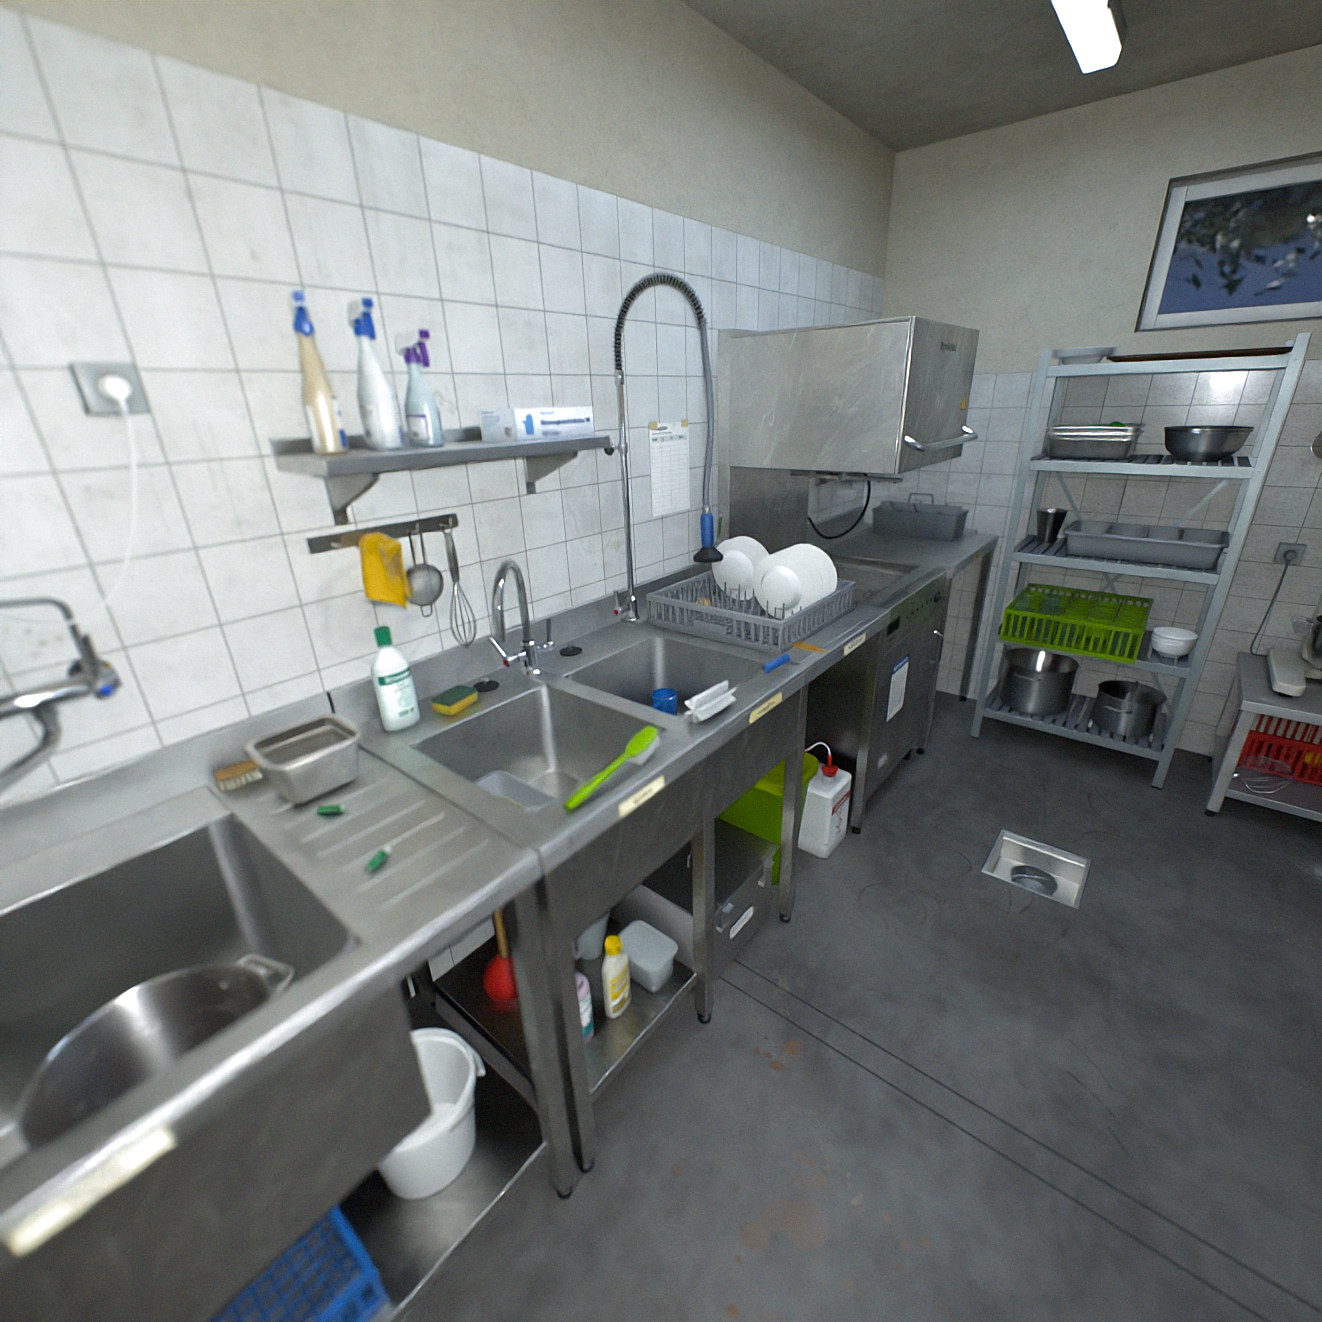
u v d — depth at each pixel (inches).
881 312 123.58
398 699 55.13
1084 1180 53.15
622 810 45.69
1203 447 89.41
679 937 69.55
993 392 116.06
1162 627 103.02
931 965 73.47
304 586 51.84
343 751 46.62
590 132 63.30
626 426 76.44
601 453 74.24
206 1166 28.15
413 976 67.36
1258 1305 45.66
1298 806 90.25
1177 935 76.50
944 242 113.39
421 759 51.44
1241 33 78.01
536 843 40.51
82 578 41.09
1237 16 74.36
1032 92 91.94
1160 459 99.44
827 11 71.04
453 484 60.25
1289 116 84.49
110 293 39.13
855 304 114.67
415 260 52.90
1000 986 70.63
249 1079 28.19
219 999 41.45
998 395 115.71
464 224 55.45
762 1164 54.91
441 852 40.66
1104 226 99.42
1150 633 110.64
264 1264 31.60
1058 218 102.57
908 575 99.02
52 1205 23.30
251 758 44.89
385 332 52.32
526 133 58.04
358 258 49.50
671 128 71.42
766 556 77.02
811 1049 64.44
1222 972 71.52
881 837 94.87
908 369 72.06
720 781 57.60
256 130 42.87
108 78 37.05
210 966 40.42
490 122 55.21
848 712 91.61
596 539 76.77
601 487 75.47
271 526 48.97
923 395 77.24
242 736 49.97
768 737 63.41
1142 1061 62.36
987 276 111.01
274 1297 42.15
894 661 90.91
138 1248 26.65
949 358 81.50
